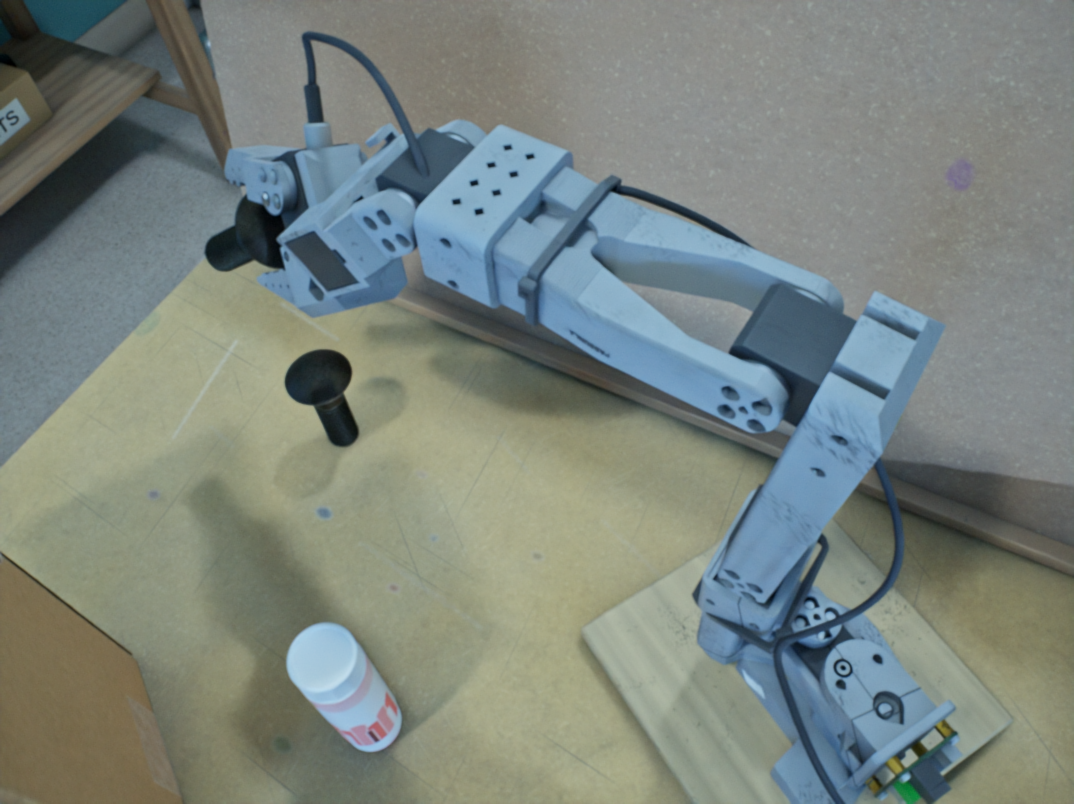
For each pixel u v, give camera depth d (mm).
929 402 485
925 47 378
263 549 540
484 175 302
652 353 277
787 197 452
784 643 374
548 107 488
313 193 366
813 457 269
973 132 390
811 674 404
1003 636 481
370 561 531
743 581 357
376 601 516
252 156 397
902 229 433
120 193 1935
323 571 529
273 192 374
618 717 471
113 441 591
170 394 610
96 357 1679
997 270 422
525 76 484
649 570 516
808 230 457
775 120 430
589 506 542
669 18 425
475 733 471
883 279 454
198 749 475
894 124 404
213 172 1953
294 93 575
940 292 443
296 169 370
